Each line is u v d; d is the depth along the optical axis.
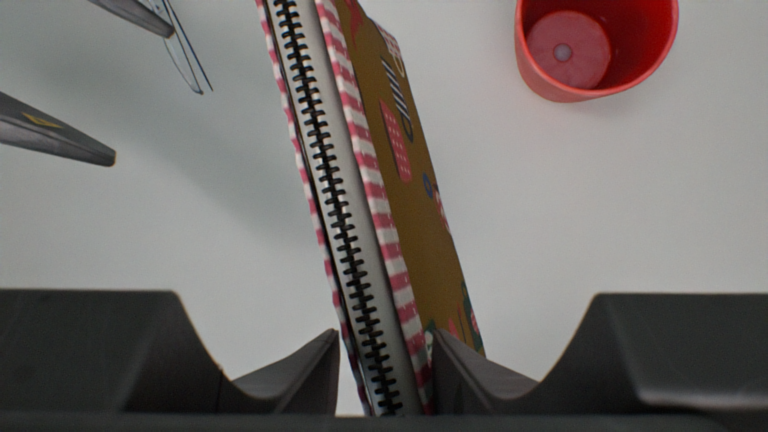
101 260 0.511
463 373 0.108
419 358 0.151
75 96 0.514
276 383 0.098
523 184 0.497
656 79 0.494
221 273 0.506
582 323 0.051
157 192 0.510
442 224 0.252
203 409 0.055
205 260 0.507
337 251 0.148
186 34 0.511
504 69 0.499
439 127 0.501
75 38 0.515
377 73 0.208
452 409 0.121
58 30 0.516
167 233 0.509
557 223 0.495
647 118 0.494
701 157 0.491
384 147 0.188
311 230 0.504
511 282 0.496
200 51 0.510
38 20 0.517
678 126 0.493
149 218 0.510
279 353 0.503
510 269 0.496
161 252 0.509
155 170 0.510
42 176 0.514
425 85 0.502
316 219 0.154
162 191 0.510
